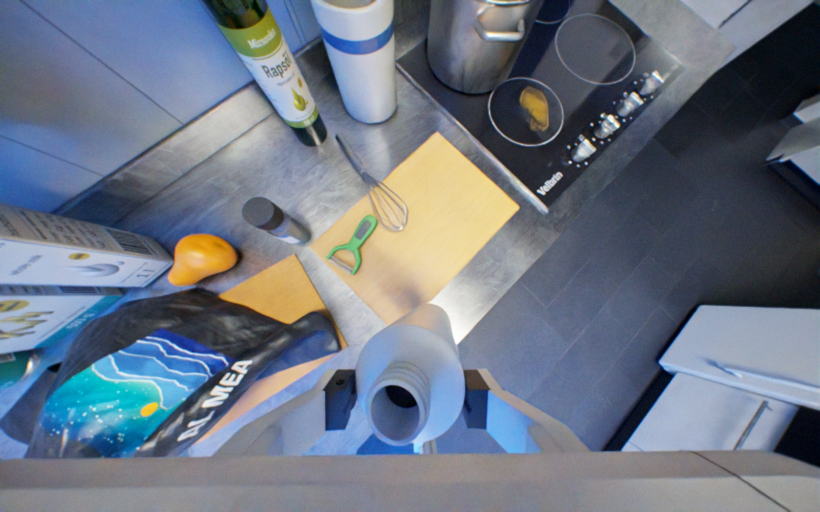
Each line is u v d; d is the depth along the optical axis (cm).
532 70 40.4
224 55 27.4
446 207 33.7
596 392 121.3
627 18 43.9
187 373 22.7
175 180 33.5
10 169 22.5
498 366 119.9
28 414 20.5
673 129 151.5
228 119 32.4
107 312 30.2
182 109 28.4
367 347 8.1
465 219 33.6
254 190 34.1
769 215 146.1
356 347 31.6
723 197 145.8
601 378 122.7
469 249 32.9
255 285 31.7
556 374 121.3
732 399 92.7
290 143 35.7
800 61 169.0
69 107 22.2
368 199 33.0
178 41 24.0
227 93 30.4
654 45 43.3
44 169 24.0
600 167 38.8
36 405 20.8
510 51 32.8
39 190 24.9
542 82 40.2
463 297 33.8
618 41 42.8
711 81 160.2
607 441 117.8
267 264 32.6
